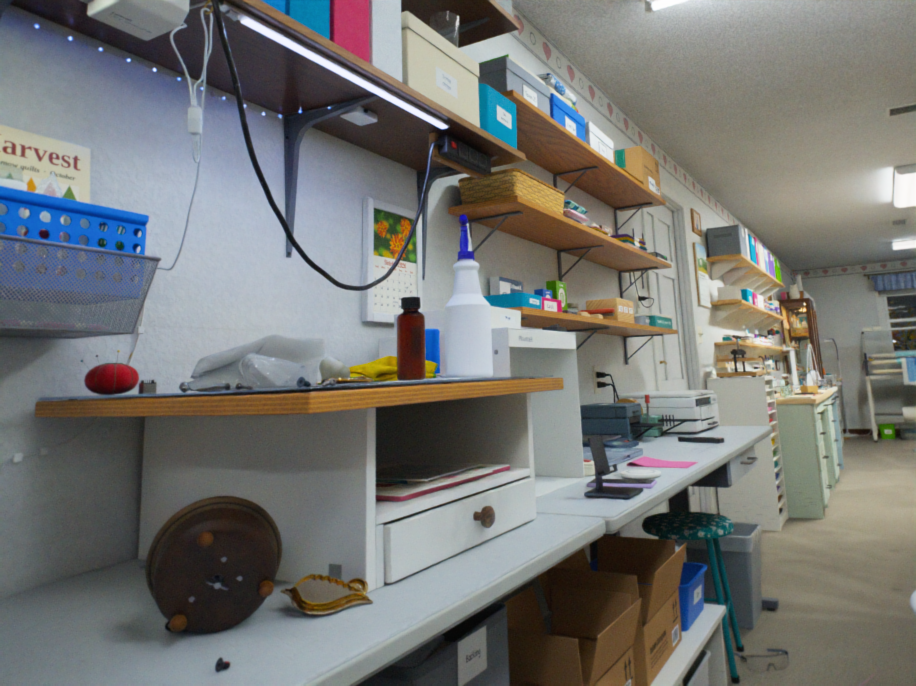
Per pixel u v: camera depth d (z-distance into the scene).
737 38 2.929
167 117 1.209
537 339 1.525
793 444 4.558
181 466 1.024
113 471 1.046
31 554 0.938
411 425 1.376
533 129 2.197
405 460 1.371
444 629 0.770
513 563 0.943
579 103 3.075
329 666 0.621
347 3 1.240
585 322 2.221
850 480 5.806
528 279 2.392
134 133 1.149
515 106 1.815
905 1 2.675
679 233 4.534
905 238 7.899
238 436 0.976
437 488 1.027
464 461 1.306
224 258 1.278
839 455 6.469
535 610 1.568
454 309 1.177
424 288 1.827
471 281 1.201
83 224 0.904
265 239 1.369
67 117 1.052
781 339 8.121
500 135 1.718
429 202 1.901
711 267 5.114
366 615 0.755
